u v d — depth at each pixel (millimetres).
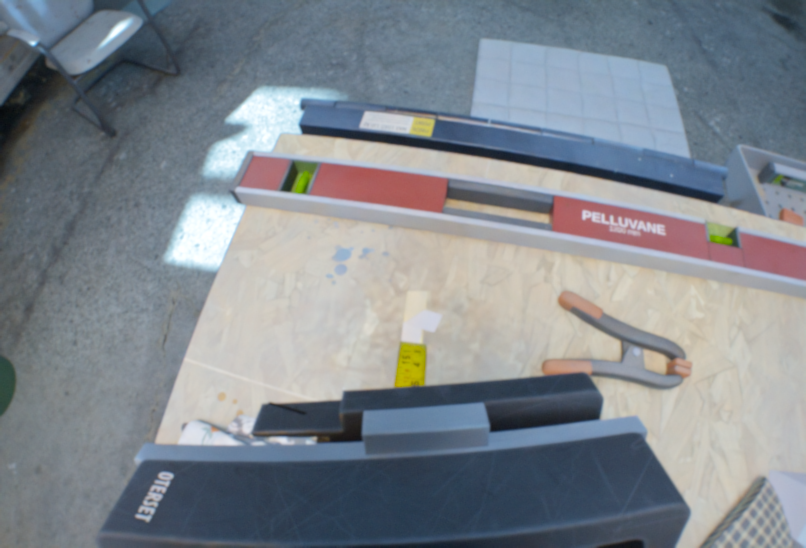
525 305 468
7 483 1255
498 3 2274
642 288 471
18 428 1345
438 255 498
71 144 1964
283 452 78
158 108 2020
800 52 2133
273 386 441
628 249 459
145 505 65
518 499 65
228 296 486
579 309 444
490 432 84
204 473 73
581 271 483
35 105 1981
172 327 1505
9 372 1402
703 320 451
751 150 646
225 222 1689
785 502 359
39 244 1700
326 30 2209
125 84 2138
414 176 511
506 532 60
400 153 564
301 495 68
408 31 2170
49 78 2261
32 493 1244
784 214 619
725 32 2185
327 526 62
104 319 1528
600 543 62
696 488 377
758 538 328
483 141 604
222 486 70
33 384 1420
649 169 577
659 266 471
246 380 444
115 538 59
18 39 1722
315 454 78
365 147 571
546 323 459
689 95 1930
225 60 2149
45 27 1676
